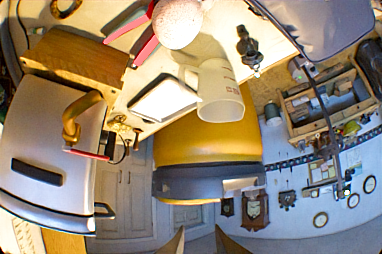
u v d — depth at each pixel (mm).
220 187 675
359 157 864
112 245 1172
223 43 207
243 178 711
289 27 95
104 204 240
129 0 125
